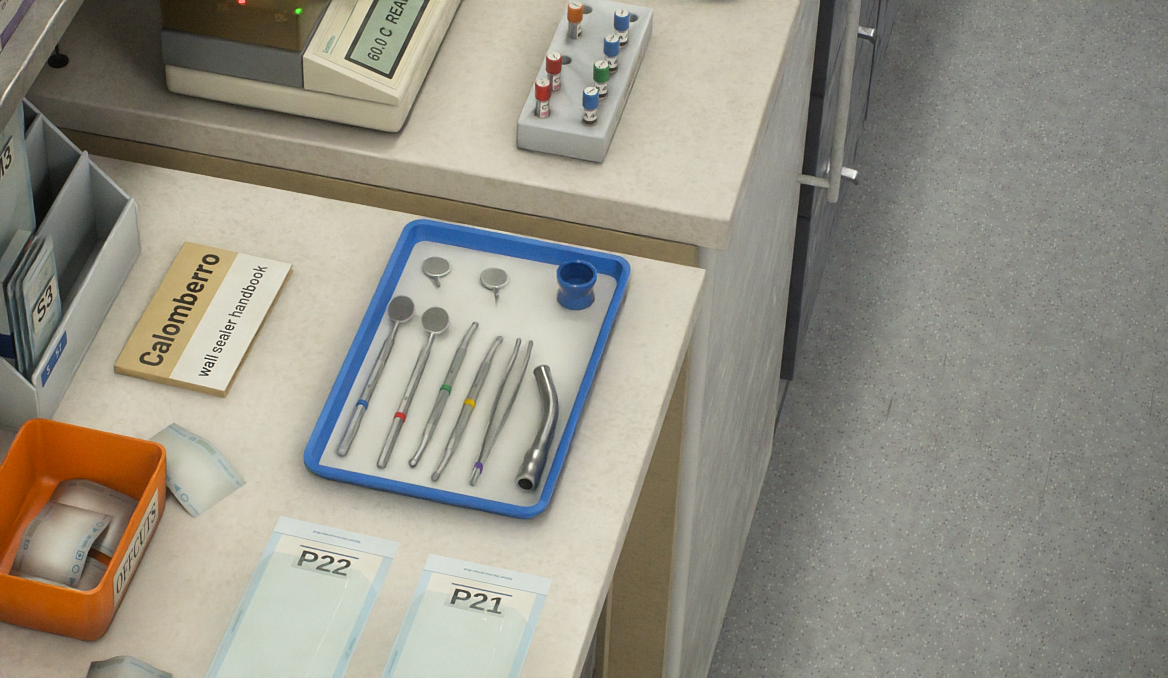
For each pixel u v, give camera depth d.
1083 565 3.287
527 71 2.476
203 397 2.188
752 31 2.522
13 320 2.098
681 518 2.645
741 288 2.678
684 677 2.863
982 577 3.272
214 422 2.170
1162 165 3.795
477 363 2.217
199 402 2.185
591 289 2.253
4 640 2.013
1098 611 3.238
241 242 2.314
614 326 2.253
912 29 3.990
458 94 2.452
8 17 1.844
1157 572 3.281
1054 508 3.350
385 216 2.339
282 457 2.146
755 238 2.713
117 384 2.196
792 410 3.456
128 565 2.029
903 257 3.654
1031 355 3.532
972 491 3.367
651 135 2.418
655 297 2.277
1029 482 3.379
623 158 2.397
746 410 2.948
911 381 3.496
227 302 2.252
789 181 2.927
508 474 2.134
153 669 1.990
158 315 2.240
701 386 2.531
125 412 2.175
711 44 2.508
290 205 2.347
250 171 2.442
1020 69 3.933
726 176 2.383
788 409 3.457
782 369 3.312
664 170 2.387
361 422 2.169
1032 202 3.736
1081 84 3.913
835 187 2.990
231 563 2.070
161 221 2.330
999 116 3.859
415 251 2.306
